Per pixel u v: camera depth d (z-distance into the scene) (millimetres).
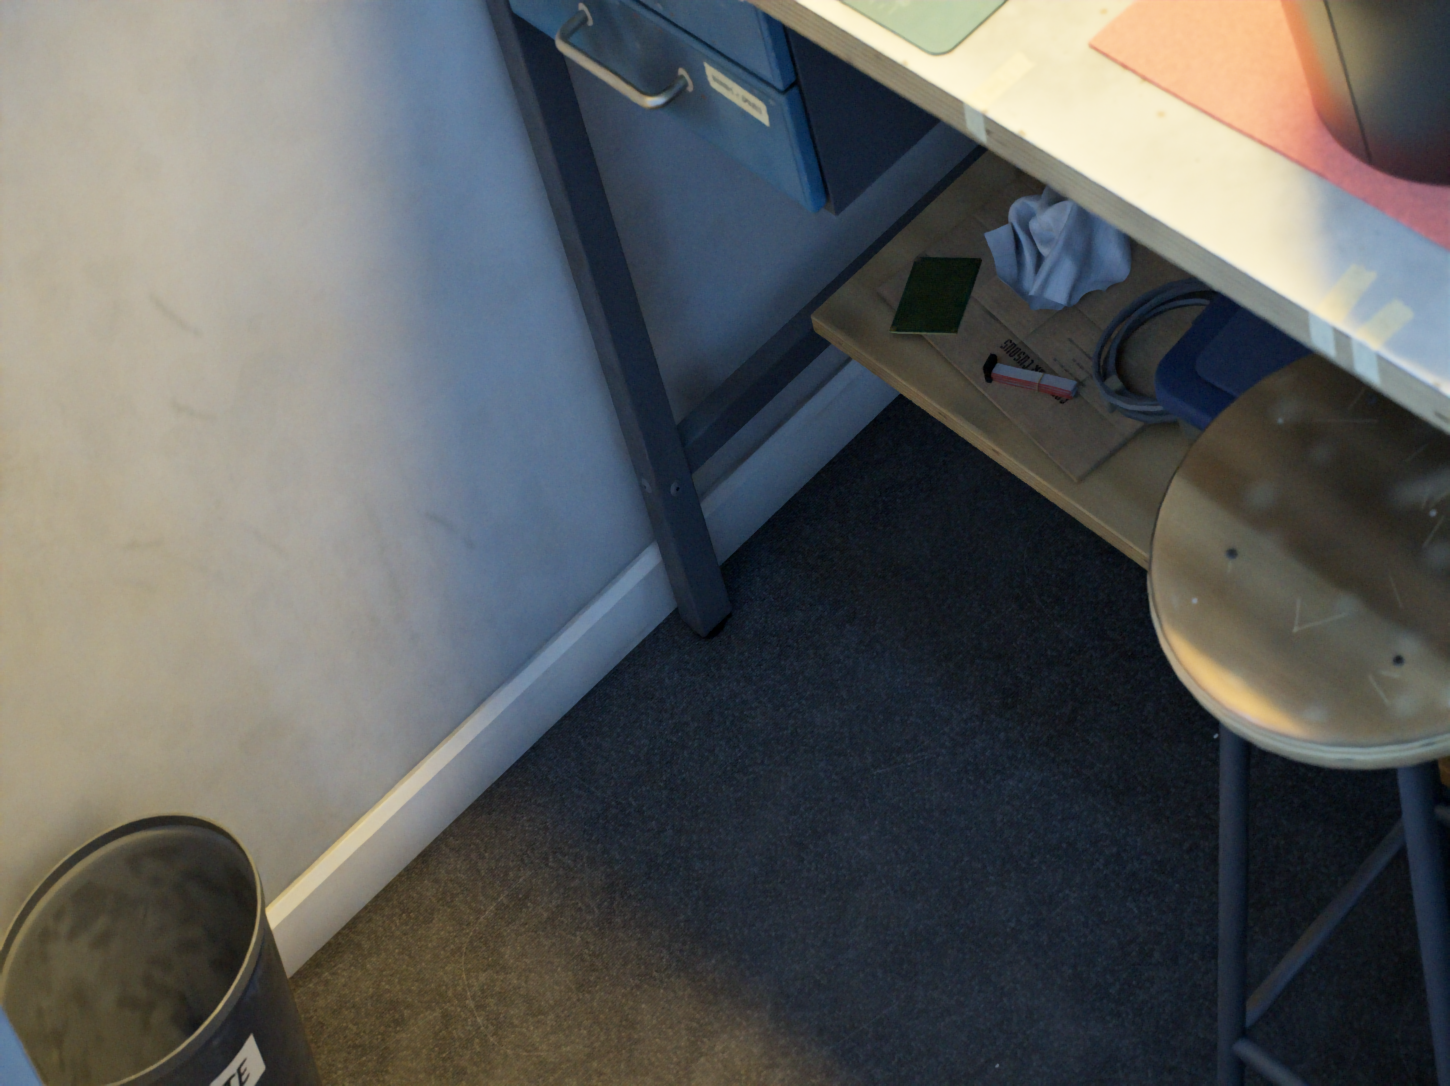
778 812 2953
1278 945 2691
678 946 2885
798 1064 2760
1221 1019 2356
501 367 2930
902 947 2809
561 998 2885
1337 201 1877
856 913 2849
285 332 2759
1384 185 1869
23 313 2581
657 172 2973
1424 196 1853
